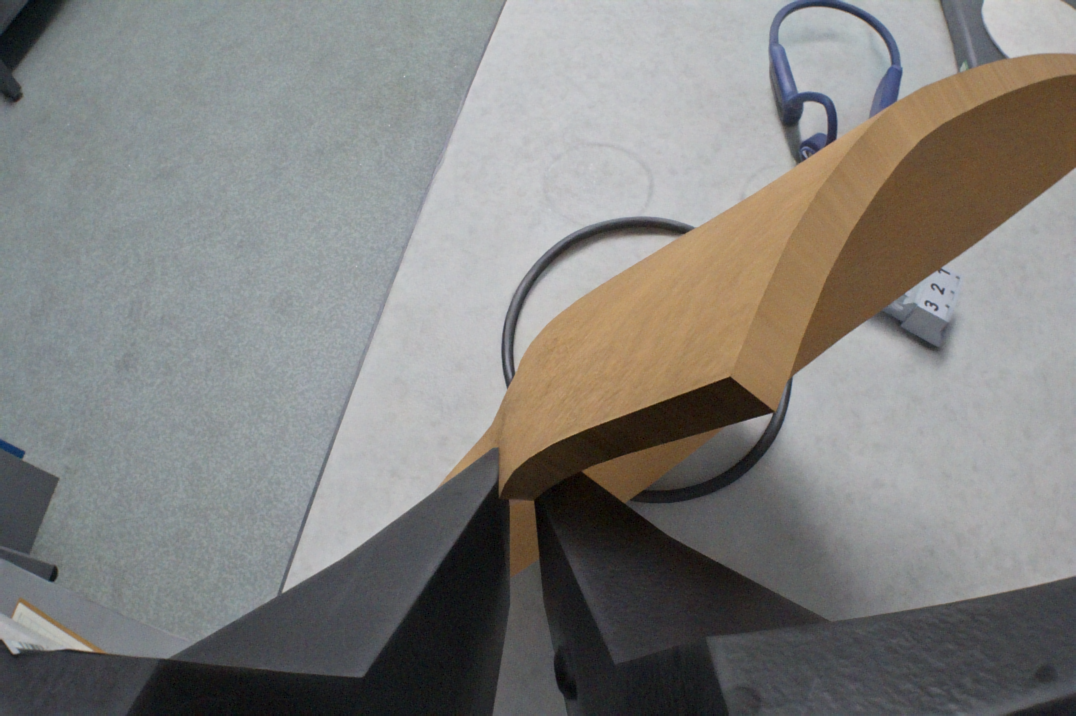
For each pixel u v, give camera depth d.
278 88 1.665
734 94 0.441
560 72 0.454
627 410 0.053
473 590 0.073
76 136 1.644
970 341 0.362
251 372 1.341
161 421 1.304
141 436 1.292
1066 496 0.323
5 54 1.829
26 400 1.333
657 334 0.057
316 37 1.738
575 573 0.058
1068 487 0.325
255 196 1.523
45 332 1.400
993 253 0.385
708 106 0.437
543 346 0.088
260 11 1.800
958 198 0.138
